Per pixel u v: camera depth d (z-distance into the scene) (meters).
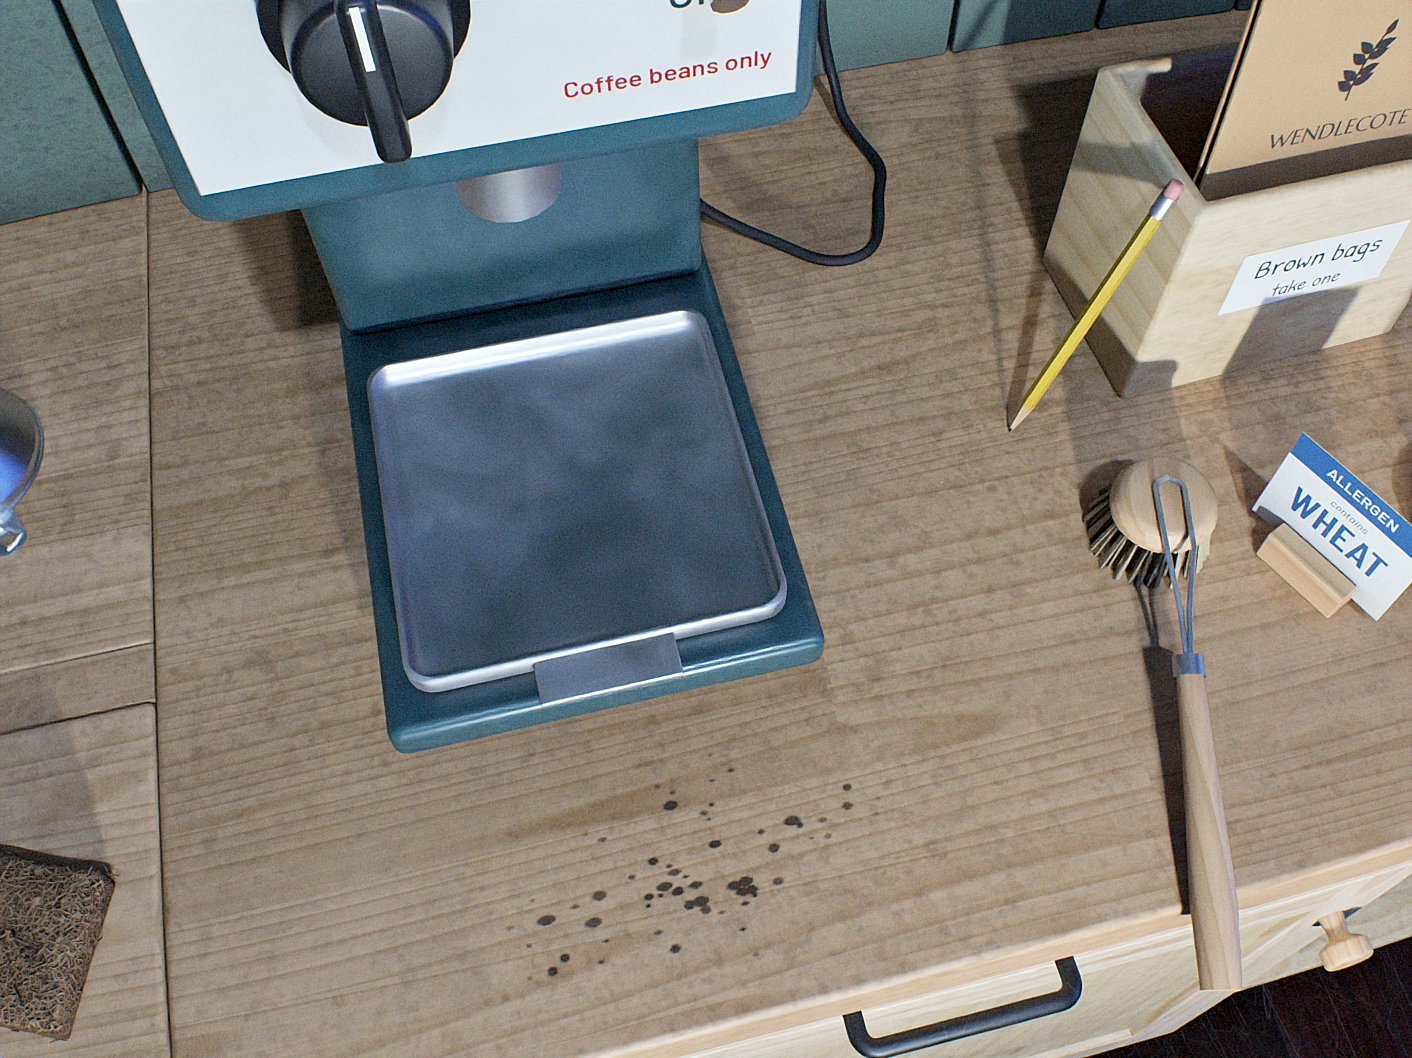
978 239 0.718
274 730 0.574
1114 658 0.589
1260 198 0.555
